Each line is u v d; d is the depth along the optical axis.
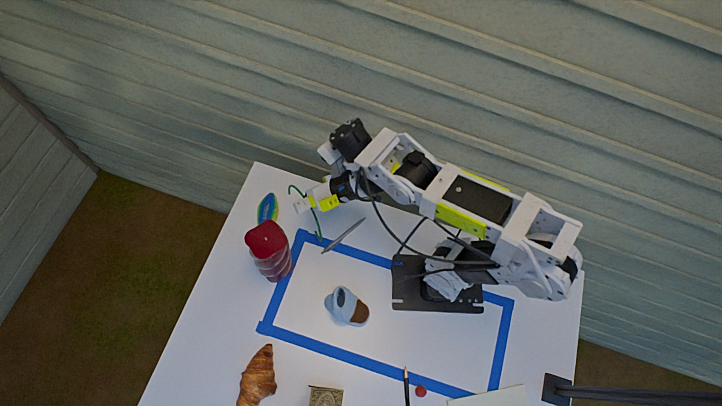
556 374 0.881
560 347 0.905
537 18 0.522
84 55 0.973
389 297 0.905
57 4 0.810
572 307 0.943
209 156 1.290
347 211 0.971
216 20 0.719
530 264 0.534
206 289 0.867
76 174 1.702
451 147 0.835
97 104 1.208
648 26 0.476
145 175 1.698
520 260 0.536
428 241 0.965
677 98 0.558
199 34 0.768
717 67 0.498
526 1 0.507
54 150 1.534
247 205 0.948
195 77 0.896
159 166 1.535
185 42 0.792
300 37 0.682
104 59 0.961
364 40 0.652
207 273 0.880
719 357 1.442
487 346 0.888
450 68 0.647
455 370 0.861
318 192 0.715
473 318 0.908
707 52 0.486
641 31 0.491
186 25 0.756
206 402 0.786
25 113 1.365
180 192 1.753
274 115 0.945
